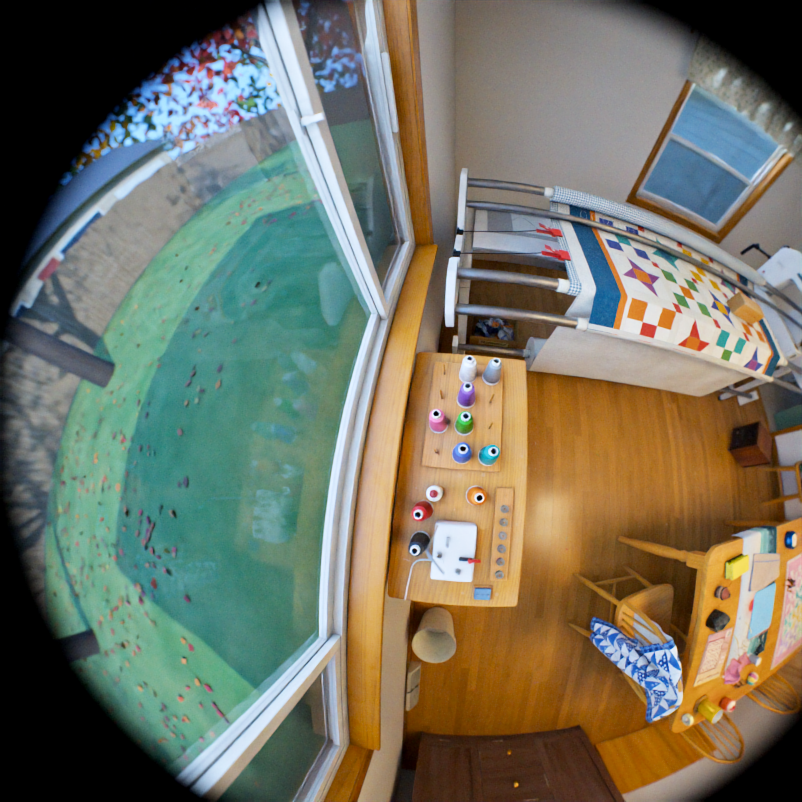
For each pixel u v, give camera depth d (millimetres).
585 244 753
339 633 432
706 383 1074
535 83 656
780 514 1202
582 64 471
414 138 451
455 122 978
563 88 649
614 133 837
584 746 633
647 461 1460
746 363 703
